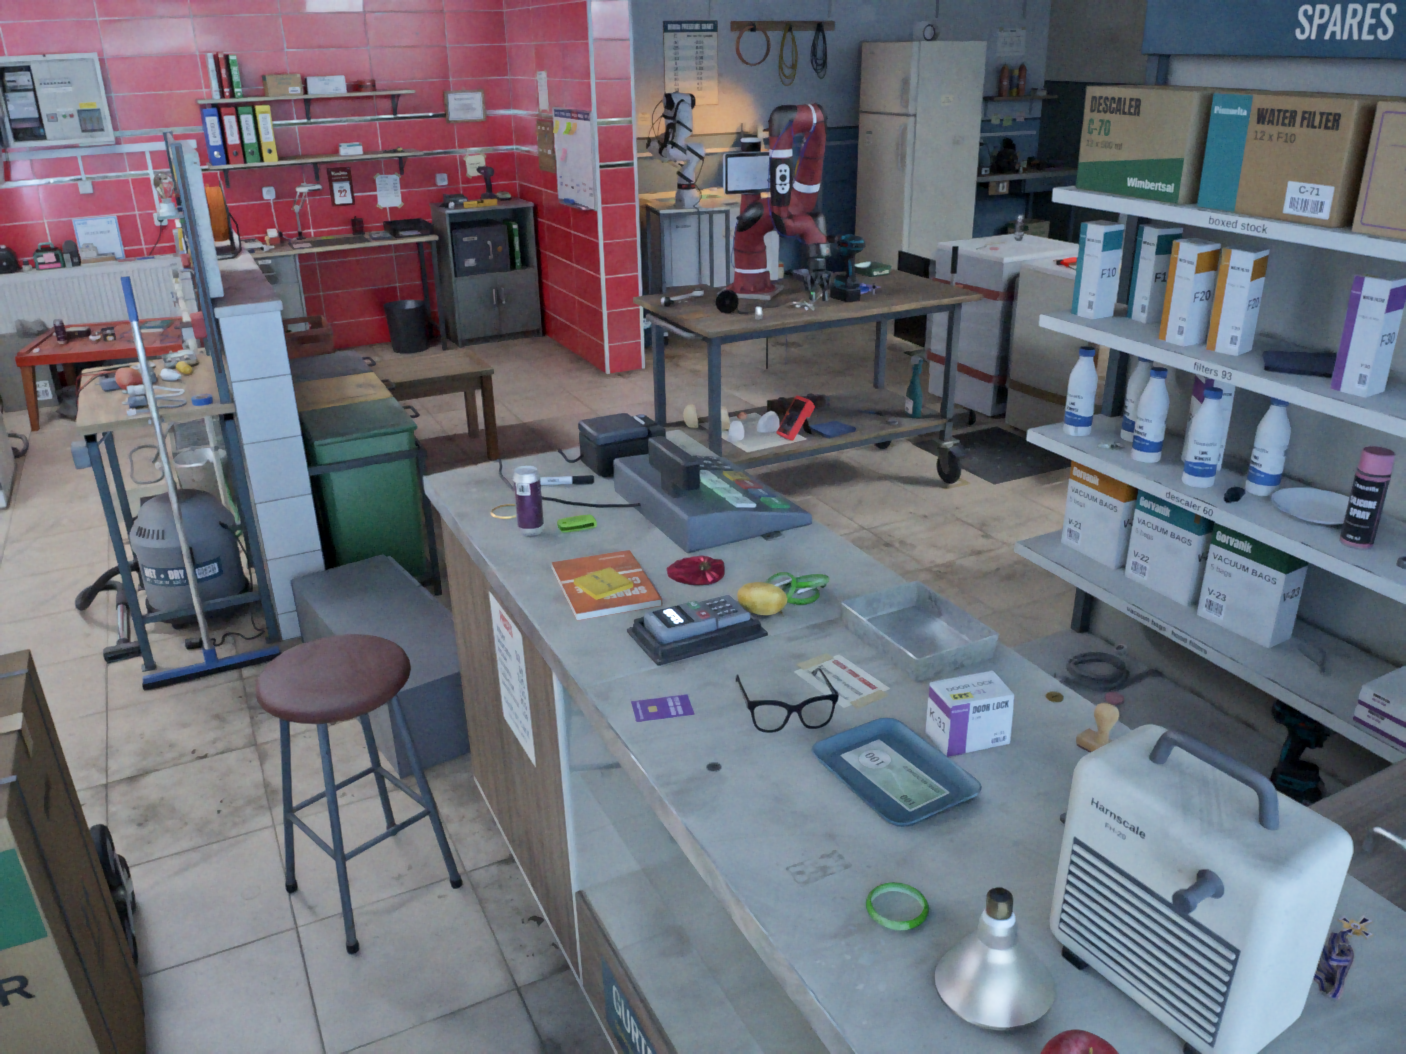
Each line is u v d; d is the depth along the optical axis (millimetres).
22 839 1568
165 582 3623
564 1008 2240
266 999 2265
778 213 4215
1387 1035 1025
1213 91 2311
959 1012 1052
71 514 4703
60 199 6186
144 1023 2206
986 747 1468
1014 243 5671
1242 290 2363
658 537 2118
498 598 2128
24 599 3966
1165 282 2666
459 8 6799
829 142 8331
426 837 2738
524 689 2082
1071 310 2794
